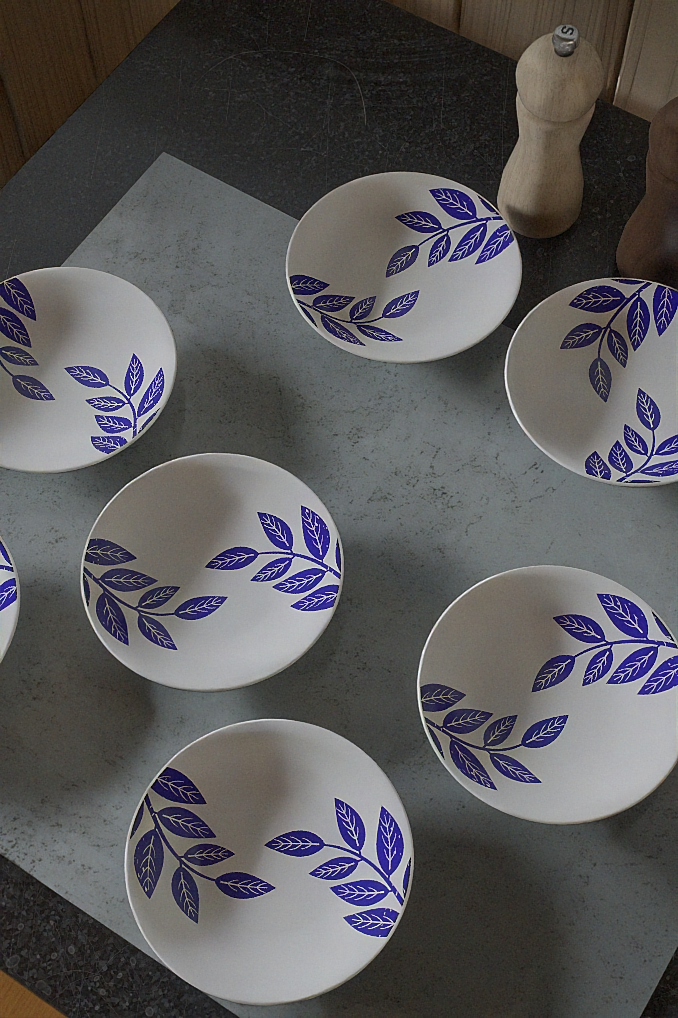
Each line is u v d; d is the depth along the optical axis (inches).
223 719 33.16
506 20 43.93
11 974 30.78
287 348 37.71
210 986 29.38
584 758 32.21
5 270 39.08
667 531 35.21
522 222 38.92
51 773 32.62
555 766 32.13
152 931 29.91
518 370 36.09
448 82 41.95
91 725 33.12
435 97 41.70
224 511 34.99
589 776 31.88
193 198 39.97
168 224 39.57
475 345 37.69
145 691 33.48
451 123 41.25
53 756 32.80
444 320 37.49
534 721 32.71
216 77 42.13
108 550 34.08
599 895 31.27
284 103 41.65
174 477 34.85
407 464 36.12
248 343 37.79
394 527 35.33
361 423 36.66
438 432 36.52
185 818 31.47
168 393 35.74
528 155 37.29
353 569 34.83
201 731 33.03
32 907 31.39
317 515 34.27
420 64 42.28
